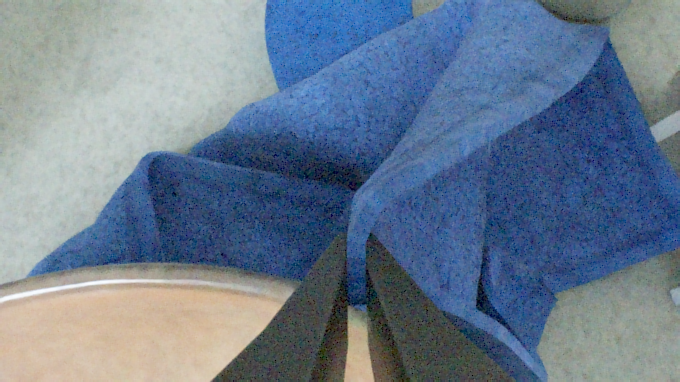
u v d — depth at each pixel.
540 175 0.256
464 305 0.146
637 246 0.250
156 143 0.267
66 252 0.227
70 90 0.273
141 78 0.274
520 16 0.207
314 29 0.249
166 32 0.279
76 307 0.141
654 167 0.244
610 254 0.250
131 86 0.273
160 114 0.270
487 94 0.171
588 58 0.204
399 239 0.178
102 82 0.274
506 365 0.177
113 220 0.228
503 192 0.254
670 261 0.253
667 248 0.245
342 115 0.214
